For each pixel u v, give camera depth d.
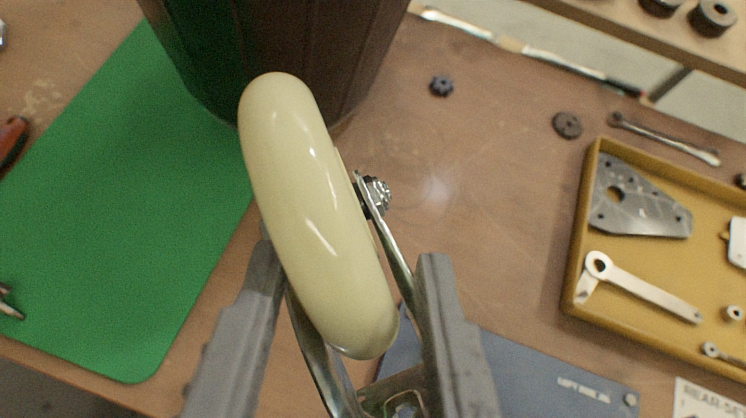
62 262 0.434
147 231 0.460
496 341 0.462
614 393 0.459
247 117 0.146
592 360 0.482
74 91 0.517
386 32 0.403
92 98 0.512
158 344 0.418
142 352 0.413
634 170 0.582
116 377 0.401
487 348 0.457
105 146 0.491
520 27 2.006
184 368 0.417
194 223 0.471
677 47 0.725
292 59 0.368
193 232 0.467
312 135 0.140
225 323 0.125
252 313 0.128
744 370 0.502
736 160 0.638
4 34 0.527
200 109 0.529
